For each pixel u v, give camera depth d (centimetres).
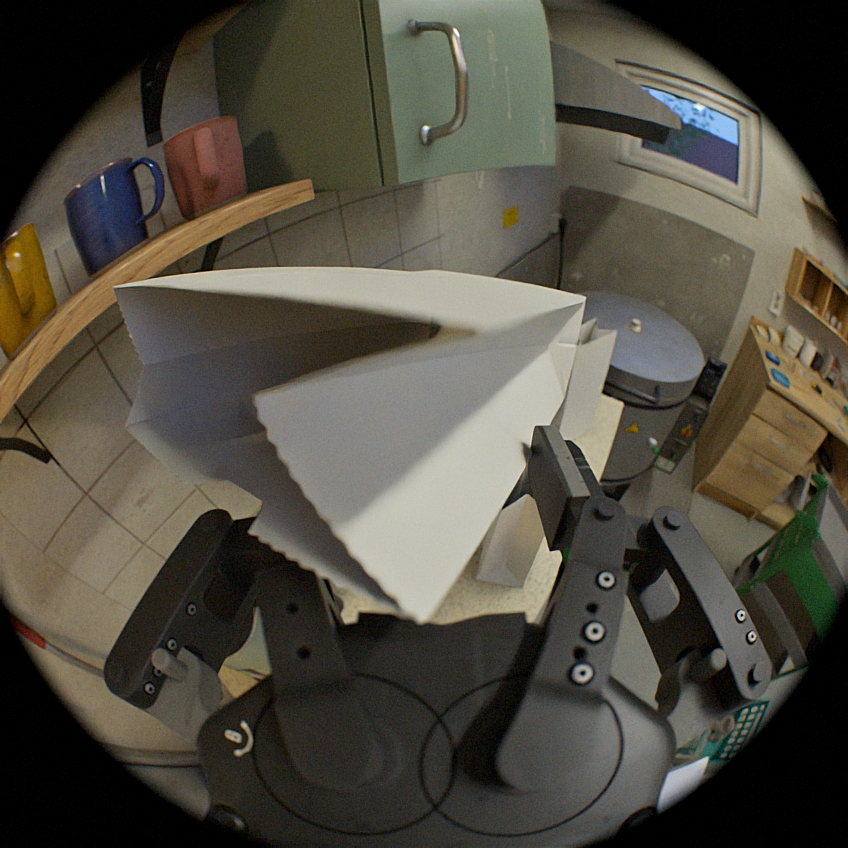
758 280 95.9
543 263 146.4
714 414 147.7
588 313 116.1
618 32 47.5
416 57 16.2
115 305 27.7
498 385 12.8
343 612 48.7
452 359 10.7
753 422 98.1
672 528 6.3
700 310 130.2
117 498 35.3
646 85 70.3
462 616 47.2
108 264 17.2
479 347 11.0
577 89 46.4
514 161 36.4
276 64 17.2
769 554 78.3
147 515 40.9
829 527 45.7
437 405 8.7
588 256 156.1
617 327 108.9
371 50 14.2
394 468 6.1
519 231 118.0
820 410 67.0
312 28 12.7
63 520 26.2
